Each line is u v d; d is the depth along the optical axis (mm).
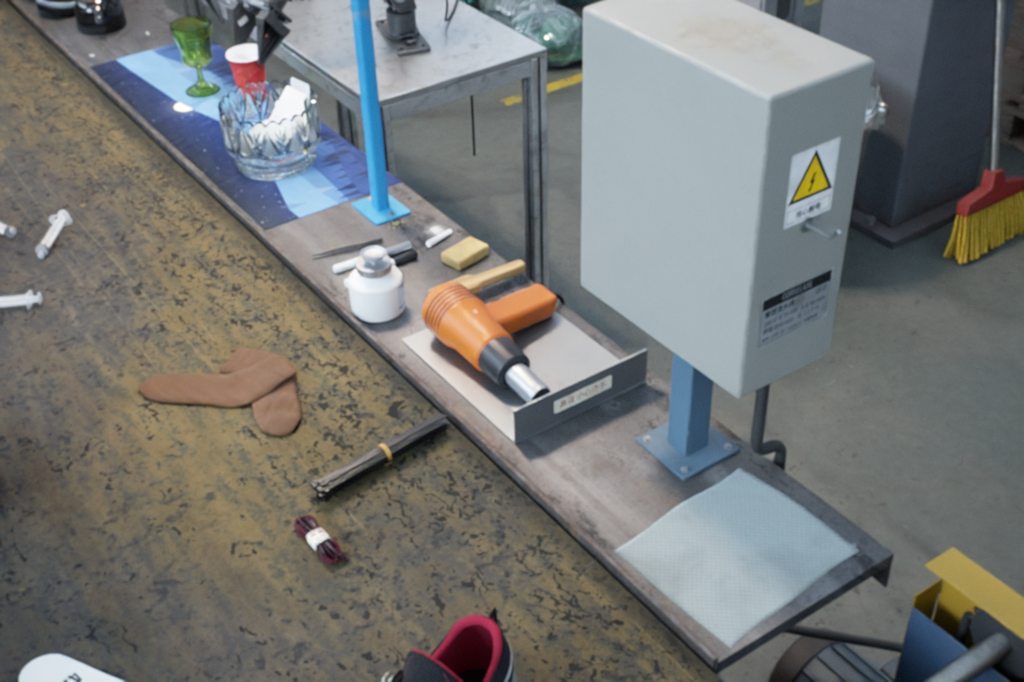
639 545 1577
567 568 1551
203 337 1959
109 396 1848
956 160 3534
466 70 2618
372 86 2100
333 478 1653
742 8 1419
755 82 1267
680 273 1469
